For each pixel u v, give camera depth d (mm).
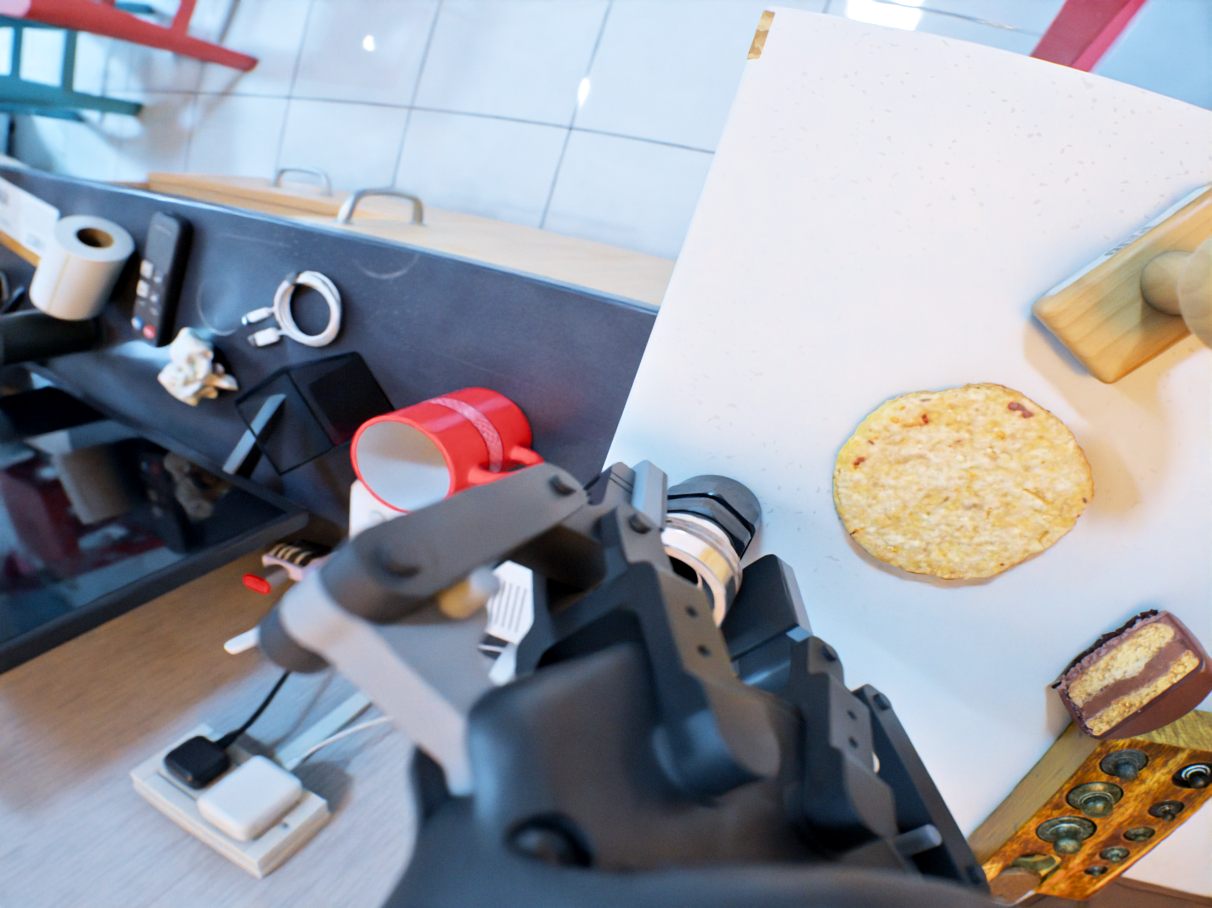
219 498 493
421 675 68
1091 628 173
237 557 454
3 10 693
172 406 632
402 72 965
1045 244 144
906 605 195
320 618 68
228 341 559
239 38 1059
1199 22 394
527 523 96
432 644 73
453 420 402
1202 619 157
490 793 57
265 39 1038
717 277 181
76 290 543
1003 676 190
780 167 163
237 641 452
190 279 552
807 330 177
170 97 1180
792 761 90
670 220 904
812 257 169
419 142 1003
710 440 201
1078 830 169
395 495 426
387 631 70
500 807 55
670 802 66
